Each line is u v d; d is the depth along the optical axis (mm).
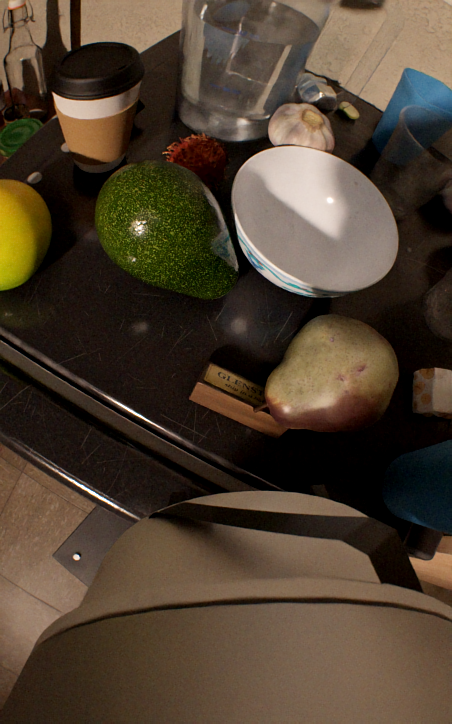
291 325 296
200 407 268
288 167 282
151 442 271
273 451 271
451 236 362
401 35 314
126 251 204
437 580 747
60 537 951
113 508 246
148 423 260
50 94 639
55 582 914
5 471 961
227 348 282
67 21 446
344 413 223
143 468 255
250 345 286
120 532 980
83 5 409
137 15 416
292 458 272
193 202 200
